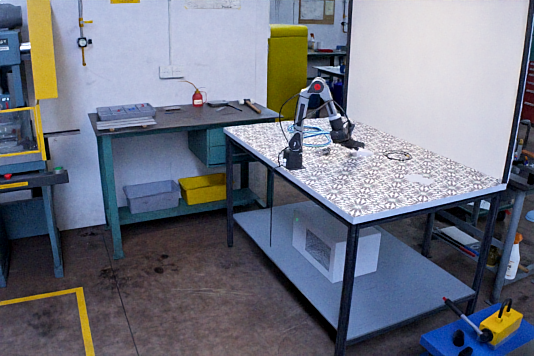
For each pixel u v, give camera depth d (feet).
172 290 8.710
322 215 8.442
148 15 10.054
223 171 12.151
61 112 9.939
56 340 7.180
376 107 9.543
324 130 9.406
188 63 10.818
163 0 10.079
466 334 6.087
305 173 7.036
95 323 7.666
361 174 7.045
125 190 10.759
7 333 7.229
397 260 8.446
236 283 9.003
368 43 9.455
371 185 6.628
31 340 7.125
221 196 11.376
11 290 8.396
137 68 10.351
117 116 9.579
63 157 10.278
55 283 8.722
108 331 7.492
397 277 7.907
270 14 23.742
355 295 7.408
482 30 6.792
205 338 7.454
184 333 7.552
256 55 11.473
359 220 5.685
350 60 10.123
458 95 7.475
